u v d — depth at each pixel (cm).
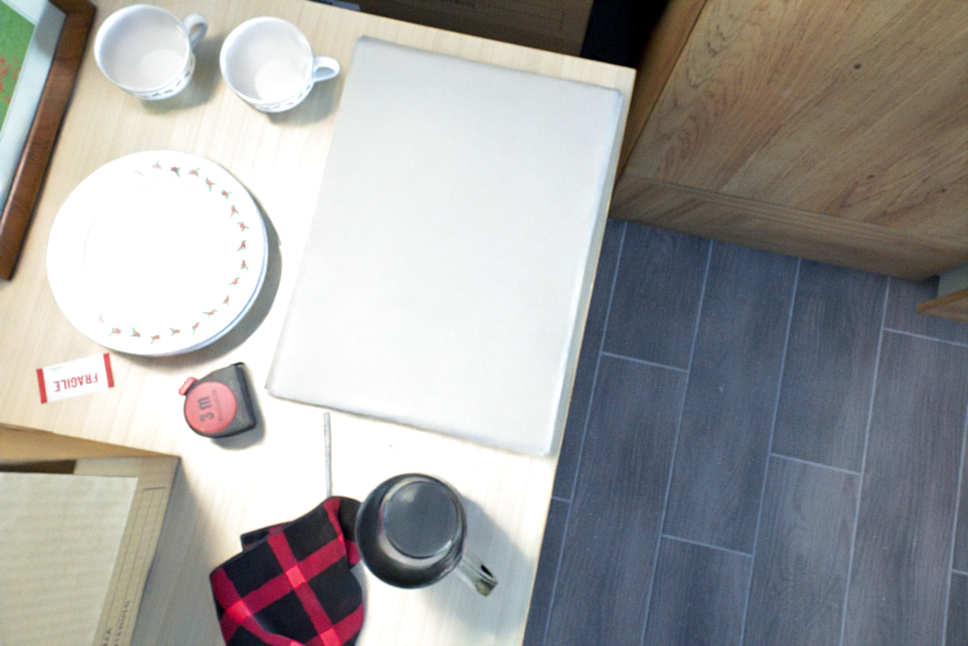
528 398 80.8
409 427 81.7
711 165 123.1
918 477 157.2
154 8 83.1
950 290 148.9
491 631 78.5
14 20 80.7
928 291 163.2
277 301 83.9
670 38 109.6
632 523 155.9
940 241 133.6
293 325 82.1
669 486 157.1
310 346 81.7
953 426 158.8
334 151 85.1
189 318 79.8
